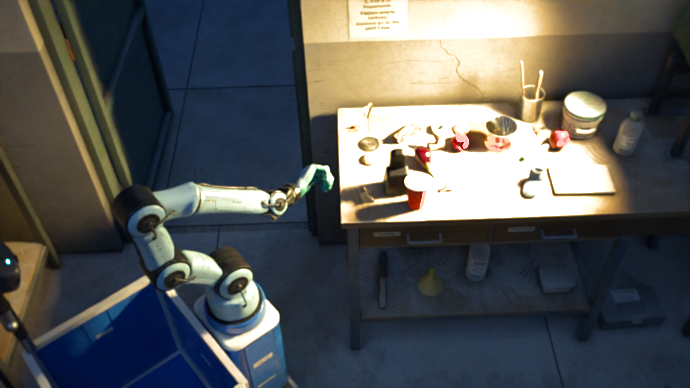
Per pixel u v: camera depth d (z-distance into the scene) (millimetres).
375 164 2486
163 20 4633
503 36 2506
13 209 3078
